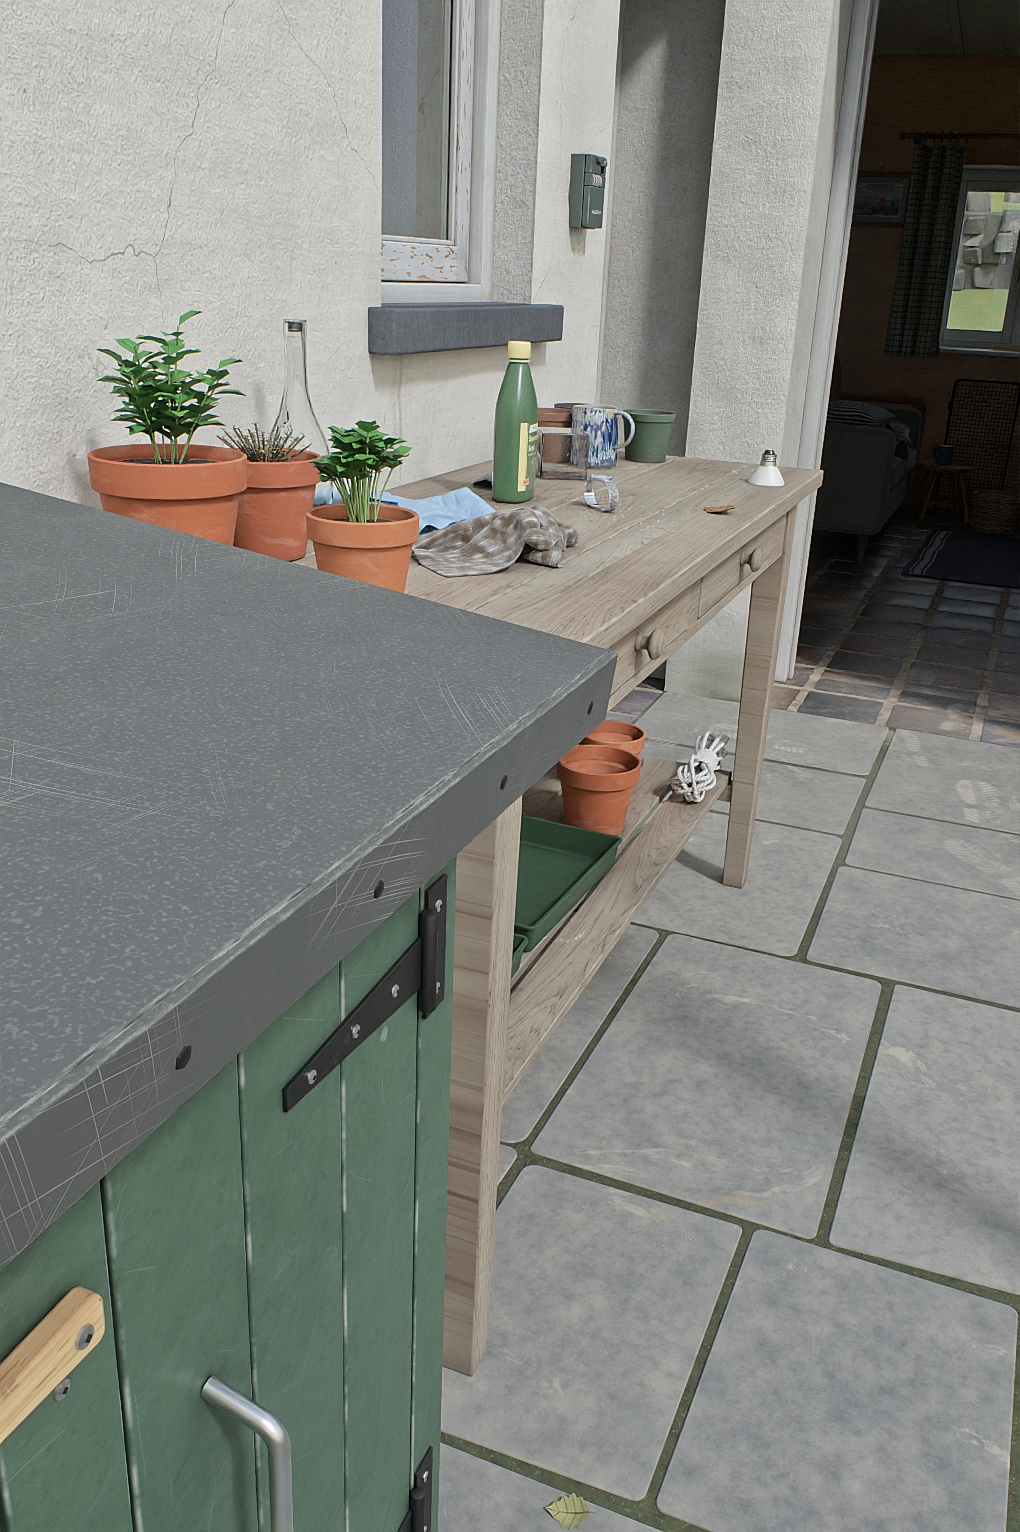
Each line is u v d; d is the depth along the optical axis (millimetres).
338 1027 611
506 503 1893
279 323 1625
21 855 398
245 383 1577
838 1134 1887
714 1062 2047
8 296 1202
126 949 361
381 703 559
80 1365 462
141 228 1352
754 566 1998
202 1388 550
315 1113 606
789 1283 1602
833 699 3878
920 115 6768
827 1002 2233
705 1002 2215
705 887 2634
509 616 1278
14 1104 297
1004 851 2868
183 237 1419
